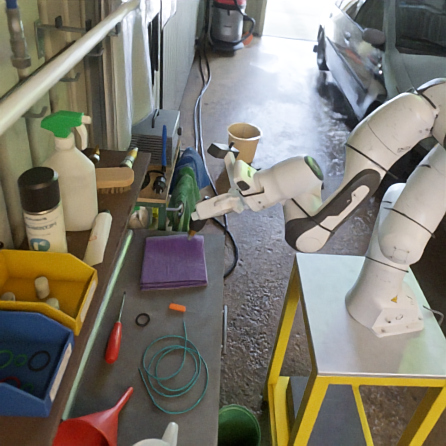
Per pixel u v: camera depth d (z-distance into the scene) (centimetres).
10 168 76.0
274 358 152.8
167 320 105.2
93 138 126.1
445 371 101.9
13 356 61.4
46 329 62.2
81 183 80.4
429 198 90.4
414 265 247.7
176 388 90.7
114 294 110.3
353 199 82.2
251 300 211.4
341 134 391.8
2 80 70.2
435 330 112.2
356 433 139.5
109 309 106.1
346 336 107.4
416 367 102.0
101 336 99.4
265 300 212.4
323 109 439.1
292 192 88.4
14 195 78.7
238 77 494.4
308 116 418.9
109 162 109.5
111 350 93.9
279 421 148.9
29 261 71.8
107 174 97.7
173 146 149.0
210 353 98.8
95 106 124.7
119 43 108.0
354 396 150.4
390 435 162.4
